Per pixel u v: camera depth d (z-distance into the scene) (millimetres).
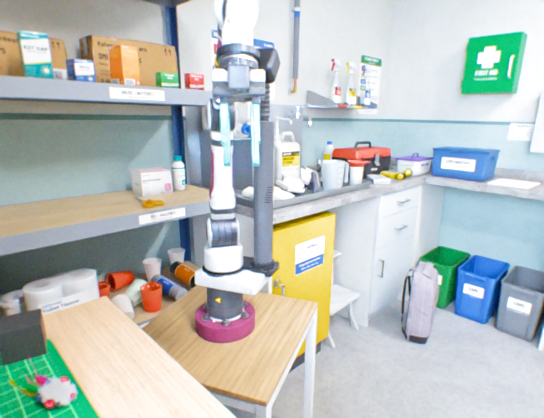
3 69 1023
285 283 1600
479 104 2425
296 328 1028
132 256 1635
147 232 1663
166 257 1761
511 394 1720
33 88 917
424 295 2002
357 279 2220
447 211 2707
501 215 2455
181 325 1031
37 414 511
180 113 1623
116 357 637
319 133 2398
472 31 2375
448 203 2690
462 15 2399
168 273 1671
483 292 2250
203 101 1271
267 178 900
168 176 1488
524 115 2259
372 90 2738
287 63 2067
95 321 745
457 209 2652
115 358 634
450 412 1607
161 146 1626
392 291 2369
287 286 1614
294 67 2058
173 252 1737
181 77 1627
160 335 983
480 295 2266
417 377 1820
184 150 1657
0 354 635
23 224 1044
